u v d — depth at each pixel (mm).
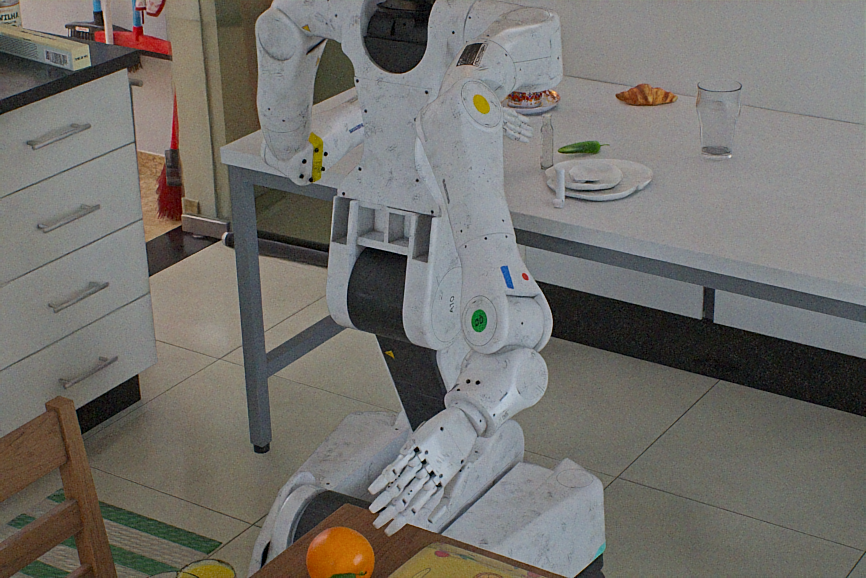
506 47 2326
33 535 2174
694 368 4128
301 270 4766
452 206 2196
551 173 3321
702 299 4010
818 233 3024
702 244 2989
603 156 3419
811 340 3883
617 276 4118
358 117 2961
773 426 3884
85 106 3595
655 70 3792
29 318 3590
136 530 3528
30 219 3529
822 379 3940
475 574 2005
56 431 2192
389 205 2657
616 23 3804
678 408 3973
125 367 3889
